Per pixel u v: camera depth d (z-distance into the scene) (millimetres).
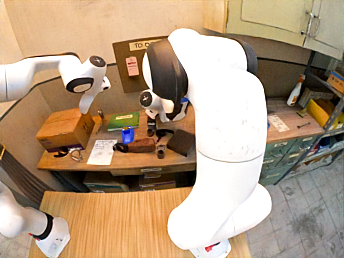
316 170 1305
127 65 750
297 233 871
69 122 736
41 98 841
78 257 420
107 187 1091
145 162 702
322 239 717
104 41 673
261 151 161
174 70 179
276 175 1075
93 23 590
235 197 182
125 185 1171
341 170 1178
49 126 729
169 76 186
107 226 539
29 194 581
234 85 140
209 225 207
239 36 680
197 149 209
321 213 914
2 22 374
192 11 591
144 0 540
